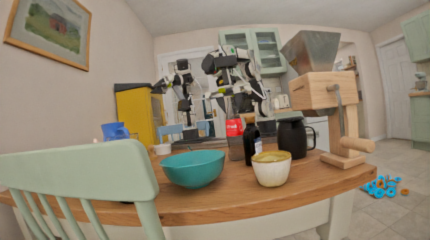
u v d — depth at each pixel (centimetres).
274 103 212.2
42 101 59.3
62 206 18.9
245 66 77.1
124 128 52.1
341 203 30.5
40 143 56.3
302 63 34.0
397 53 202.0
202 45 262.0
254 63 74.1
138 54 195.5
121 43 149.8
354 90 29.9
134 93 132.6
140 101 132.8
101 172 16.8
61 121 72.1
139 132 133.7
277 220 32.1
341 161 31.6
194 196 32.8
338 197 30.5
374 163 172.9
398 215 72.2
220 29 260.7
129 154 16.5
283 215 32.0
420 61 144.3
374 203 100.0
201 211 27.0
